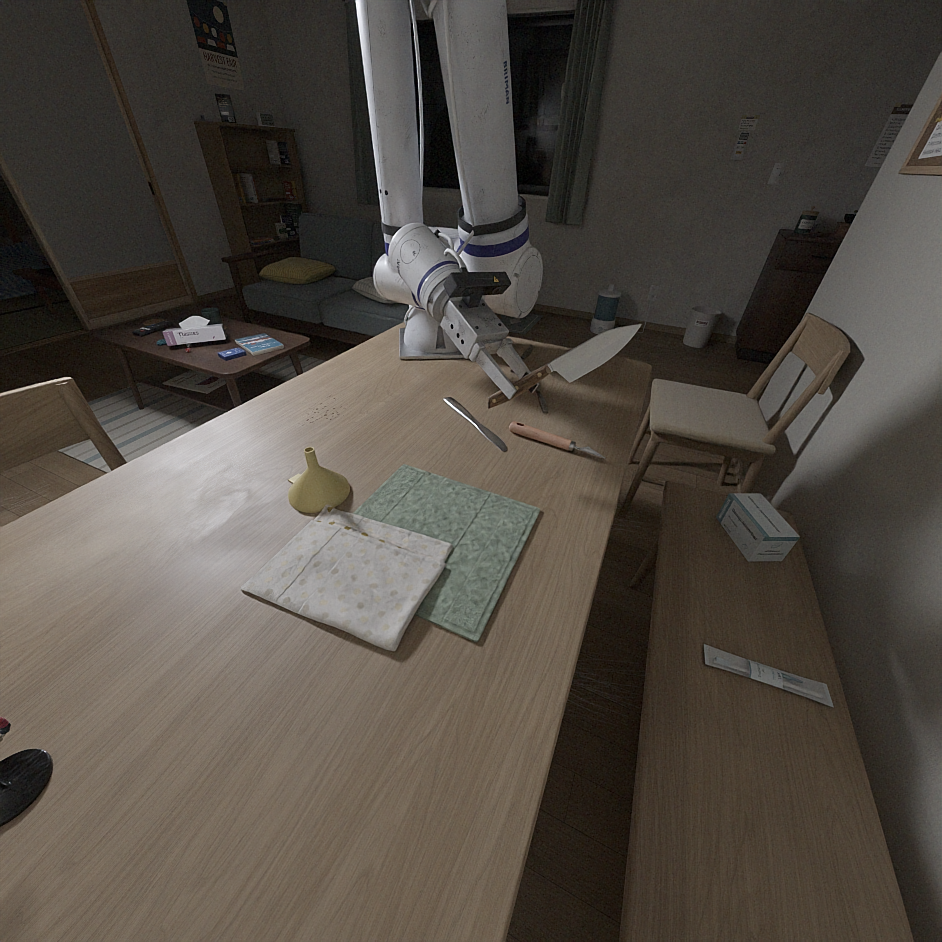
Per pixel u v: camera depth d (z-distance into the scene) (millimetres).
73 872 311
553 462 760
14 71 2400
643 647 1229
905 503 815
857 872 542
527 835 339
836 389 1237
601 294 3298
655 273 3382
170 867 316
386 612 488
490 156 753
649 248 3306
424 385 992
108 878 309
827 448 1183
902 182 1223
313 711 407
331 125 3817
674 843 558
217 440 773
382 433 815
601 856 854
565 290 3746
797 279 2701
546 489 697
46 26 2462
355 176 3982
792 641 806
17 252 4429
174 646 454
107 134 2844
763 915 507
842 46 2384
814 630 827
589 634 1255
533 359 1149
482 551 576
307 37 3506
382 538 581
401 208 811
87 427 848
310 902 304
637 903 511
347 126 3763
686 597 878
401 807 350
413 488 678
